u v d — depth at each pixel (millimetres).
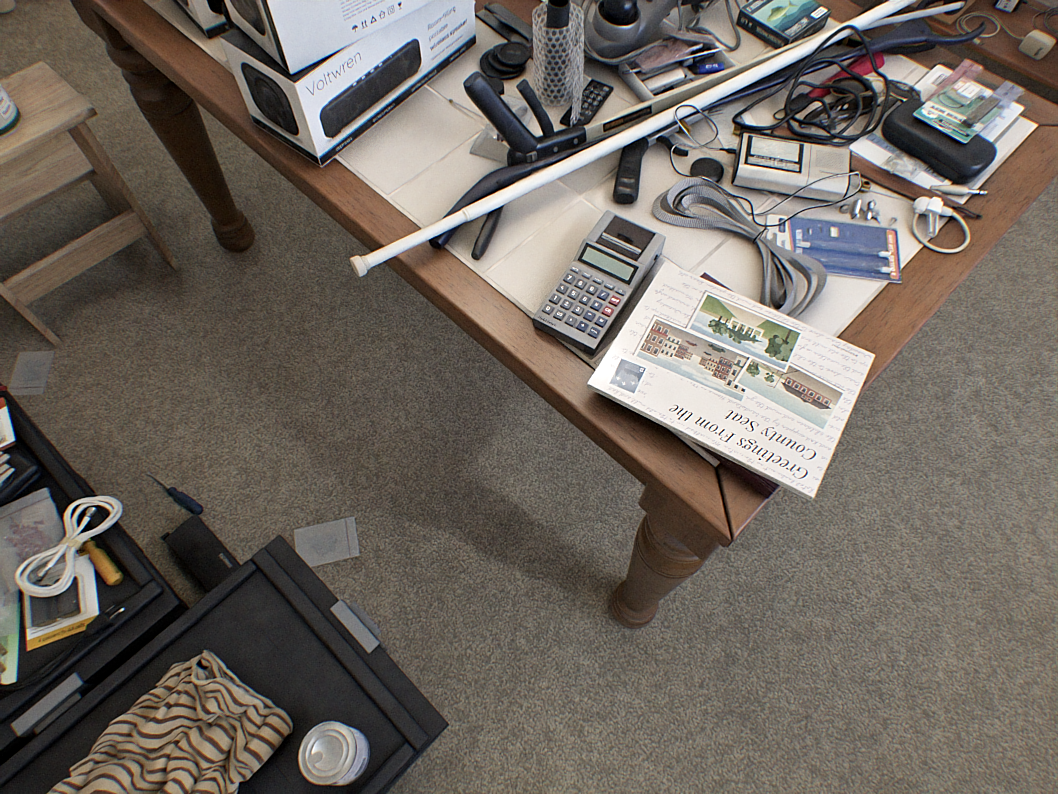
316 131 1018
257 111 1067
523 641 1488
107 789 1013
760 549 1588
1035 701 1455
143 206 2022
